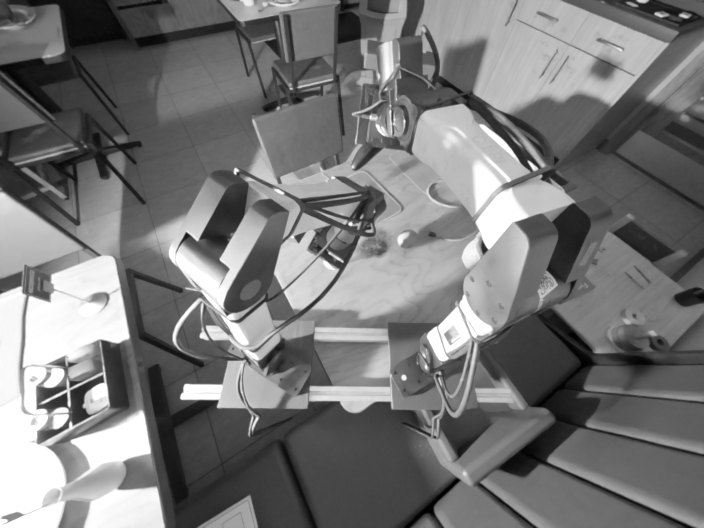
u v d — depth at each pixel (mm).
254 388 547
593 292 1005
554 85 1820
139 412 550
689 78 1694
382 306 686
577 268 228
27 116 1211
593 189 1999
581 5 1520
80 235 1637
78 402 527
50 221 824
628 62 1477
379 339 613
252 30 2148
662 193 2003
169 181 1892
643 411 598
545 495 548
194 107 2352
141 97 2402
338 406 826
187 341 1341
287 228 275
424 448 779
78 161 1920
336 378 596
